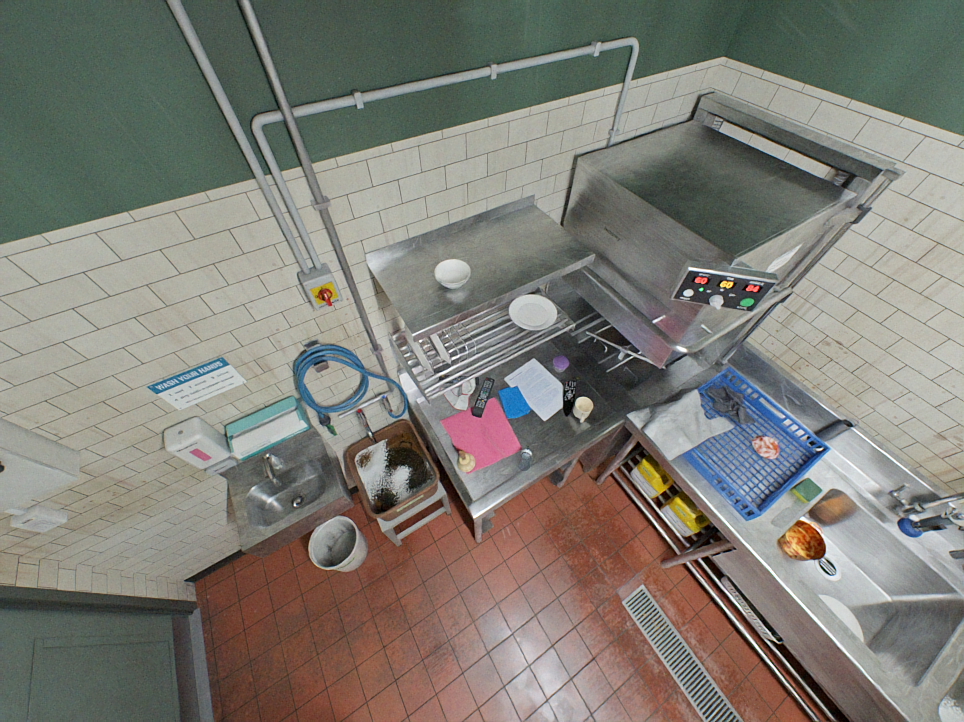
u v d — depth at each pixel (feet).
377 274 3.862
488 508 4.905
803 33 3.946
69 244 2.563
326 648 6.274
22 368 2.937
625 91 4.109
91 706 4.360
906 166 3.713
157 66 2.210
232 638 6.350
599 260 4.710
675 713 5.813
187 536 5.703
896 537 4.775
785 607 4.635
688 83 4.636
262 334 3.893
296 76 2.581
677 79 4.491
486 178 4.021
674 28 3.959
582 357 6.453
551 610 6.599
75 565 4.827
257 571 6.942
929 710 3.803
